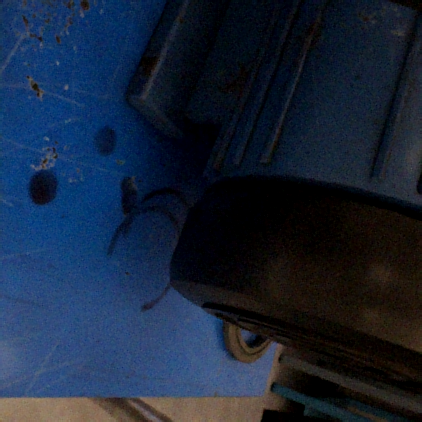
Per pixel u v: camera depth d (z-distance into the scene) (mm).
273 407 2242
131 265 266
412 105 180
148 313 283
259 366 404
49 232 221
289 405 2385
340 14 204
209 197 213
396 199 172
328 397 2287
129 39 242
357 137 179
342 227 167
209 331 337
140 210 266
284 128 196
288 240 172
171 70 249
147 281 278
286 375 2307
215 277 185
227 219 191
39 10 201
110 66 235
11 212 204
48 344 229
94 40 225
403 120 178
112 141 243
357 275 161
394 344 159
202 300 219
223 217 193
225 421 1908
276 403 2262
